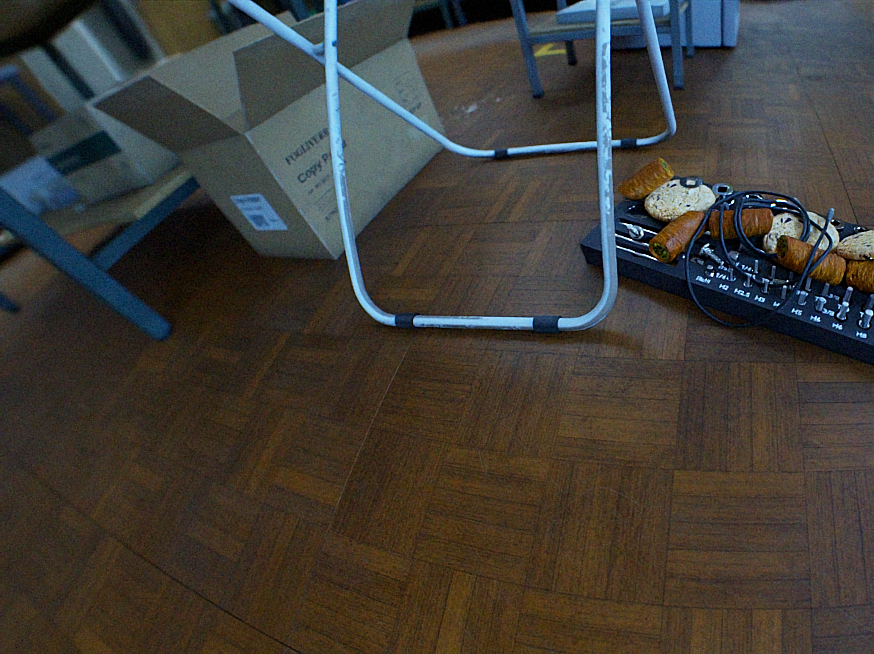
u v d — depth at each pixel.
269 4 2.061
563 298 0.511
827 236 0.480
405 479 0.345
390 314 0.473
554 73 1.142
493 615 0.270
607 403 0.414
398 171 0.708
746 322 0.483
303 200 0.497
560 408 0.409
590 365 0.445
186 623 0.201
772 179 0.686
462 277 0.541
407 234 0.616
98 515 0.241
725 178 0.688
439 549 0.303
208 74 0.435
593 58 1.227
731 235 0.506
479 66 1.307
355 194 0.606
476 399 0.412
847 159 0.737
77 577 0.189
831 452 0.375
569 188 0.681
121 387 0.374
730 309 0.482
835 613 0.277
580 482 0.357
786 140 0.784
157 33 1.483
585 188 0.679
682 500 0.347
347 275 0.552
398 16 0.571
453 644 0.249
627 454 0.377
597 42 0.366
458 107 1.014
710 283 0.477
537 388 0.424
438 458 0.364
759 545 0.319
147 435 0.328
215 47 0.437
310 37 0.398
